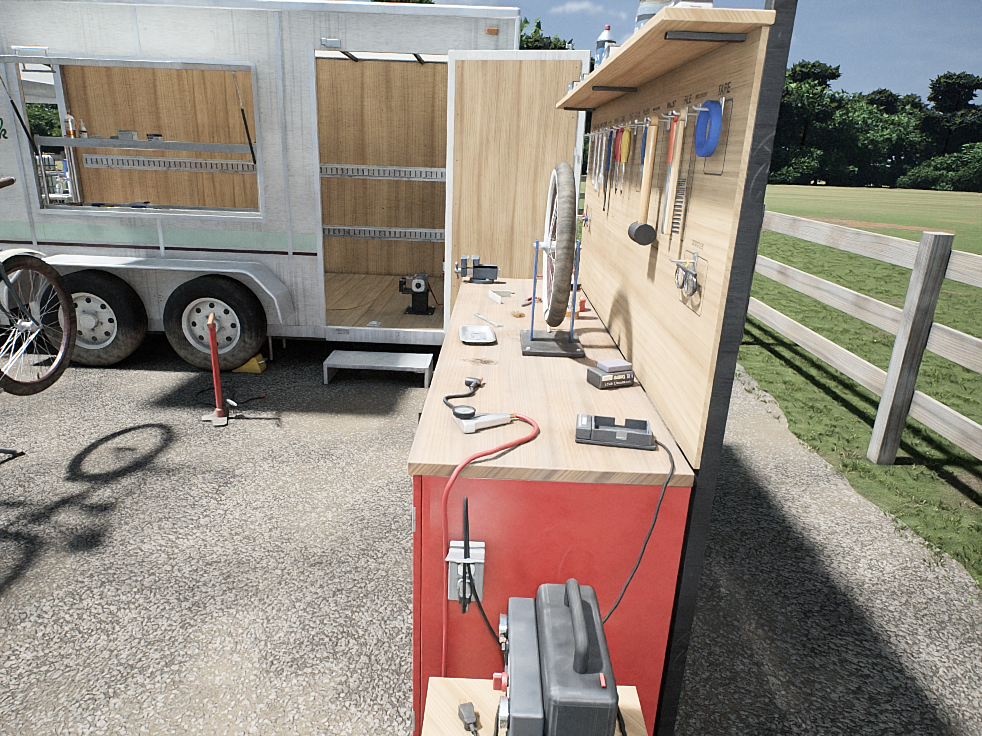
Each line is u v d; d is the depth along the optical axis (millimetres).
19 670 1890
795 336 4616
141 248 4382
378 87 5950
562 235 1790
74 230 4353
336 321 4686
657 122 1610
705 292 1290
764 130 1111
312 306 4485
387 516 2761
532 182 3976
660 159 1696
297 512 2764
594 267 2747
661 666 1460
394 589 2303
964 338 2963
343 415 3789
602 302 2508
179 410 3770
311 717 1772
